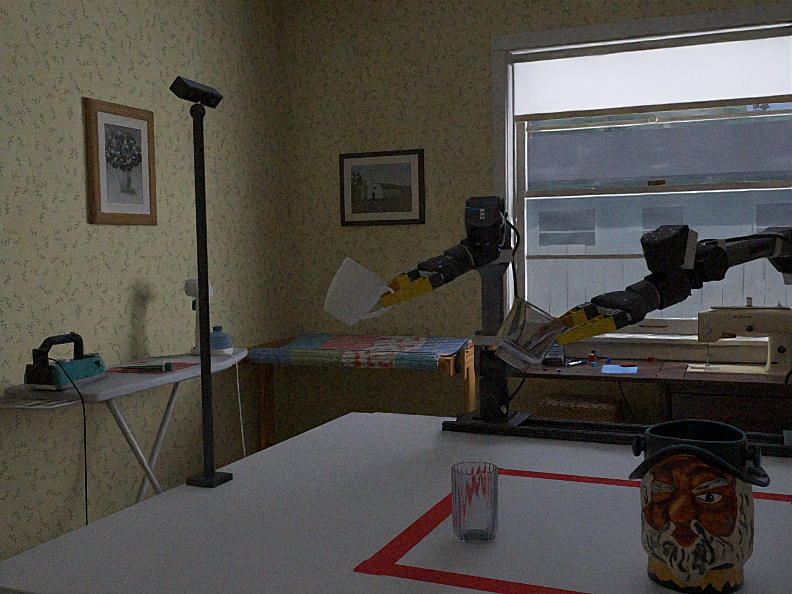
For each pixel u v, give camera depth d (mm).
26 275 2568
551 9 3550
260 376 3764
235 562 1114
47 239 2646
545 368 3183
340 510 1325
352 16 3891
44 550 1171
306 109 4010
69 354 2737
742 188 3410
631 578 1037
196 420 3393
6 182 2495
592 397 3263
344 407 4036
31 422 2590
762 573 1046
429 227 3816
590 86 3563
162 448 3190
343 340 3814
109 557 1140
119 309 2960
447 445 1740
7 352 2502
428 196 3808
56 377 2318
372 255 3930
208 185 3461
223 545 1178
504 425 1804
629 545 1150
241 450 3708
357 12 3880
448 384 3830
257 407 3832
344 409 4036
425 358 3256
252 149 3778
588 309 1355
